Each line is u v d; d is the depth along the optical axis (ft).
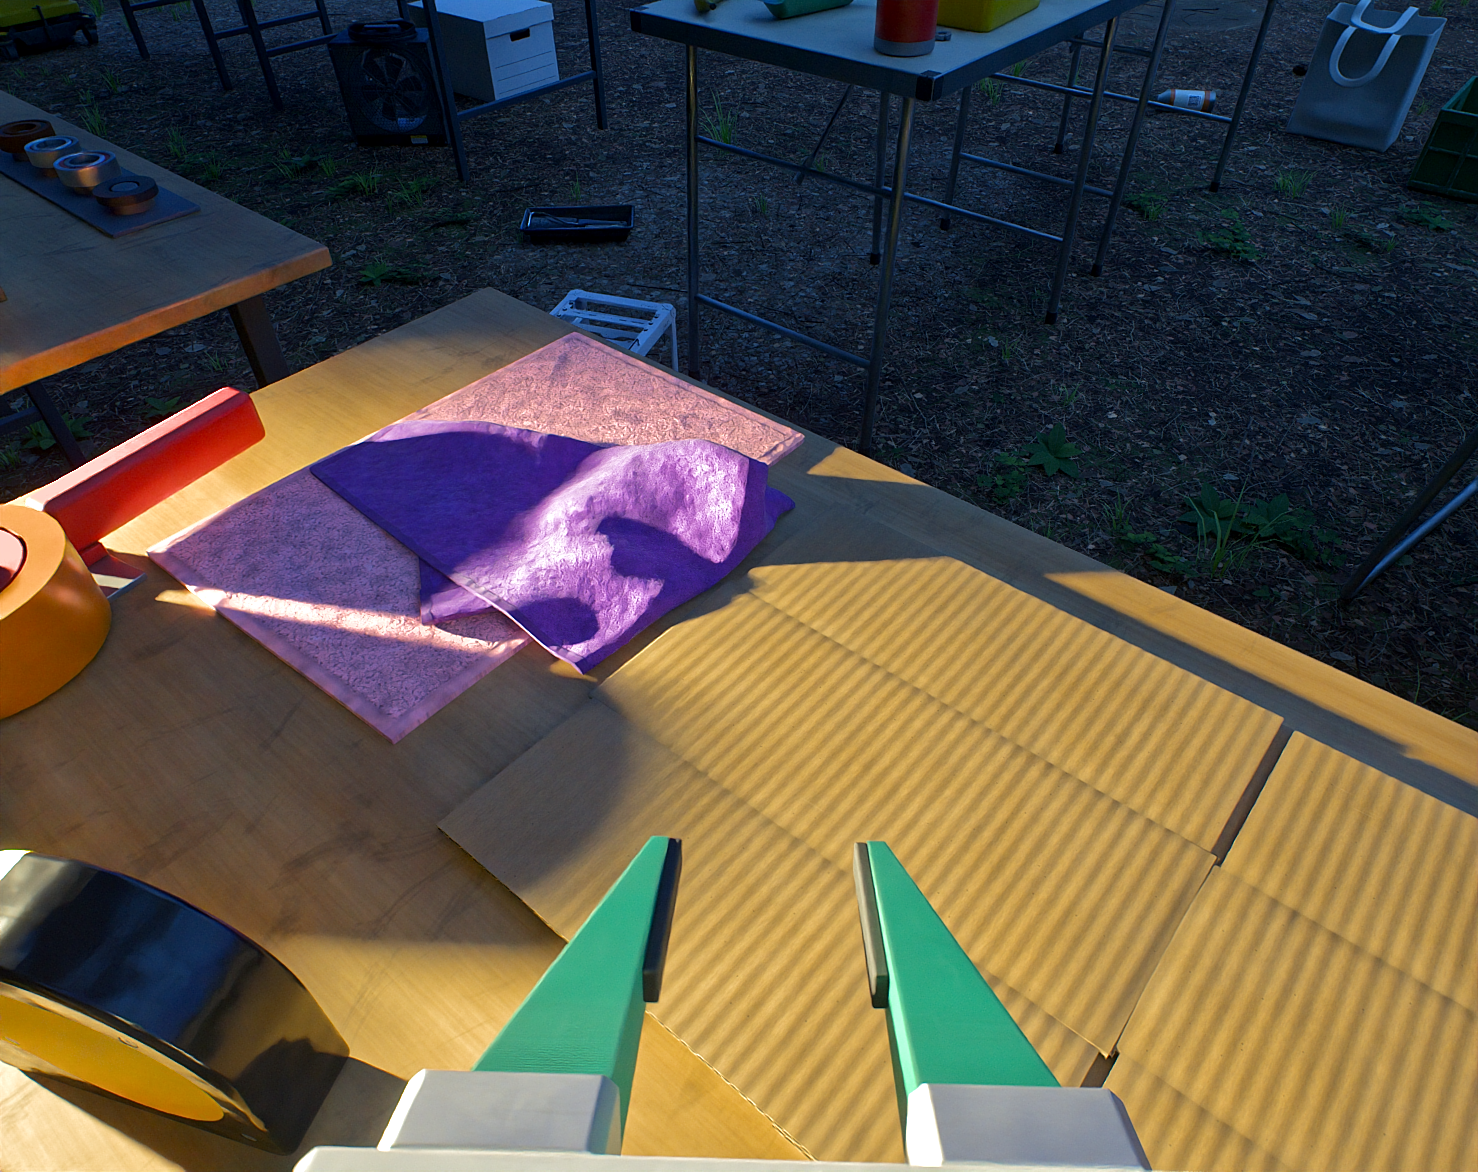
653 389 2.151
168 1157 1.054
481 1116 0.298
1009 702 1.485
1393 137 10.222
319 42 11.159
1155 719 1.460
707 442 1.796
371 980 1.196
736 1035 1.123
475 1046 1.139
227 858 1.319
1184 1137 1.045
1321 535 5.461
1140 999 1.154
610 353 2.264
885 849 0.485
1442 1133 1.047
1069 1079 1.088
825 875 1.273
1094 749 1.420
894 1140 1.043
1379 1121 1.056
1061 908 1.238
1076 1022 1.134
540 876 1.272
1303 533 5.543
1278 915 1.231
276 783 1.408
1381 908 1.237
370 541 1.778
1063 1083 1.085
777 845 1.305
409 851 1.327
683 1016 1.139
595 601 1.632
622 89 11.667
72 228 2.801
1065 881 1.266
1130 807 1.349
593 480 1.827
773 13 5.201
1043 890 1.256
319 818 1.365
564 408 2.096
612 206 8.762
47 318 2.414
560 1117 0.298
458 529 1.777
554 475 1.891
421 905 1.269
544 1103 0.303
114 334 2.392
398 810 1.374
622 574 1.654
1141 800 1.356
